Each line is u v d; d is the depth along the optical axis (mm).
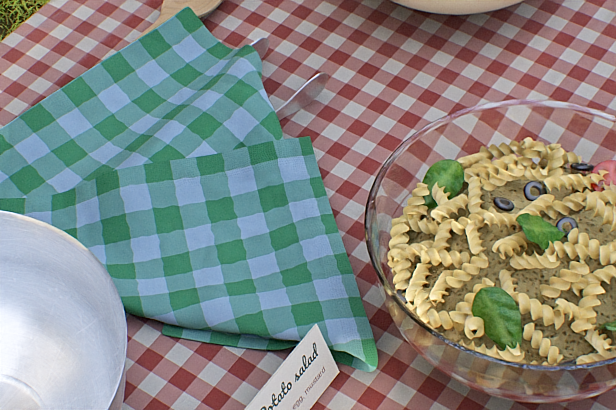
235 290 971
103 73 1115
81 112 1096
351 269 975
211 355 950
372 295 977
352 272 973
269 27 1167
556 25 1150
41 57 1156
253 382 934
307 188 1036
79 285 915
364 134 1080
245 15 1178
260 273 988
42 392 929
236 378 937
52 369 932
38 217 1036
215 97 1072
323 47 1148
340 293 960
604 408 908
